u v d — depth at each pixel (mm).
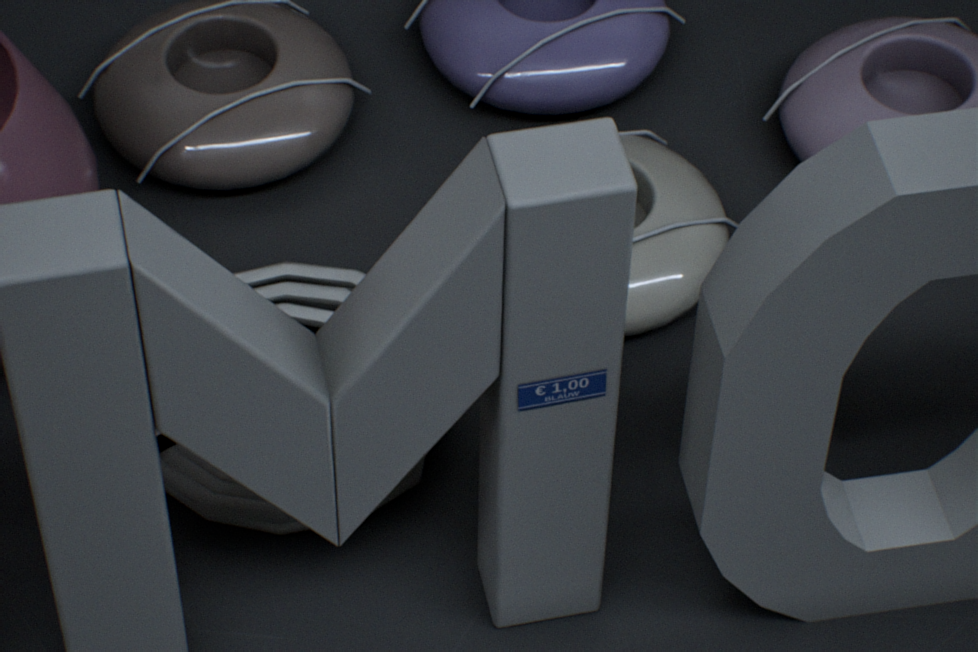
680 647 759
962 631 765
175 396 638
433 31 921
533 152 623
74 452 646
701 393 689
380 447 675
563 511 719
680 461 731
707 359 675
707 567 780
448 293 631
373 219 881
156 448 654
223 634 759
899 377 835
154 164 876
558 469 703
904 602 768
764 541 726
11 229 601
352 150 904
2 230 601
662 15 929
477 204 621
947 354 842
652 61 918
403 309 638
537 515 718
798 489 708
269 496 681
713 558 728
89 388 628
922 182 618
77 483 657
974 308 857
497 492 707
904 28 910
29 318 602
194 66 912
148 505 671
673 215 844
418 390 659
